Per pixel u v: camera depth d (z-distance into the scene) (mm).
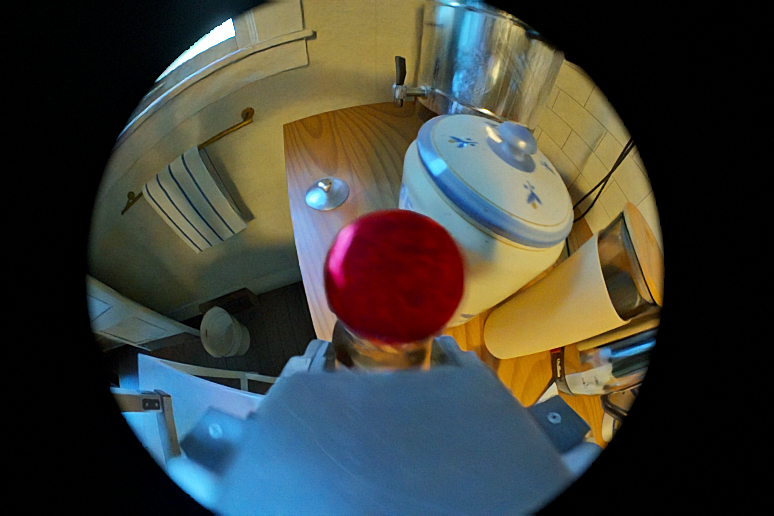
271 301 1216
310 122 442
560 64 105
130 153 219
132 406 115
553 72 119
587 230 337
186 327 921
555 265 302
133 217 384
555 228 95
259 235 827
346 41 289
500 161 105
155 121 214
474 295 156
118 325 538
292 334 1149
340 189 340
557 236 96
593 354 147
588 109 189
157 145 280
